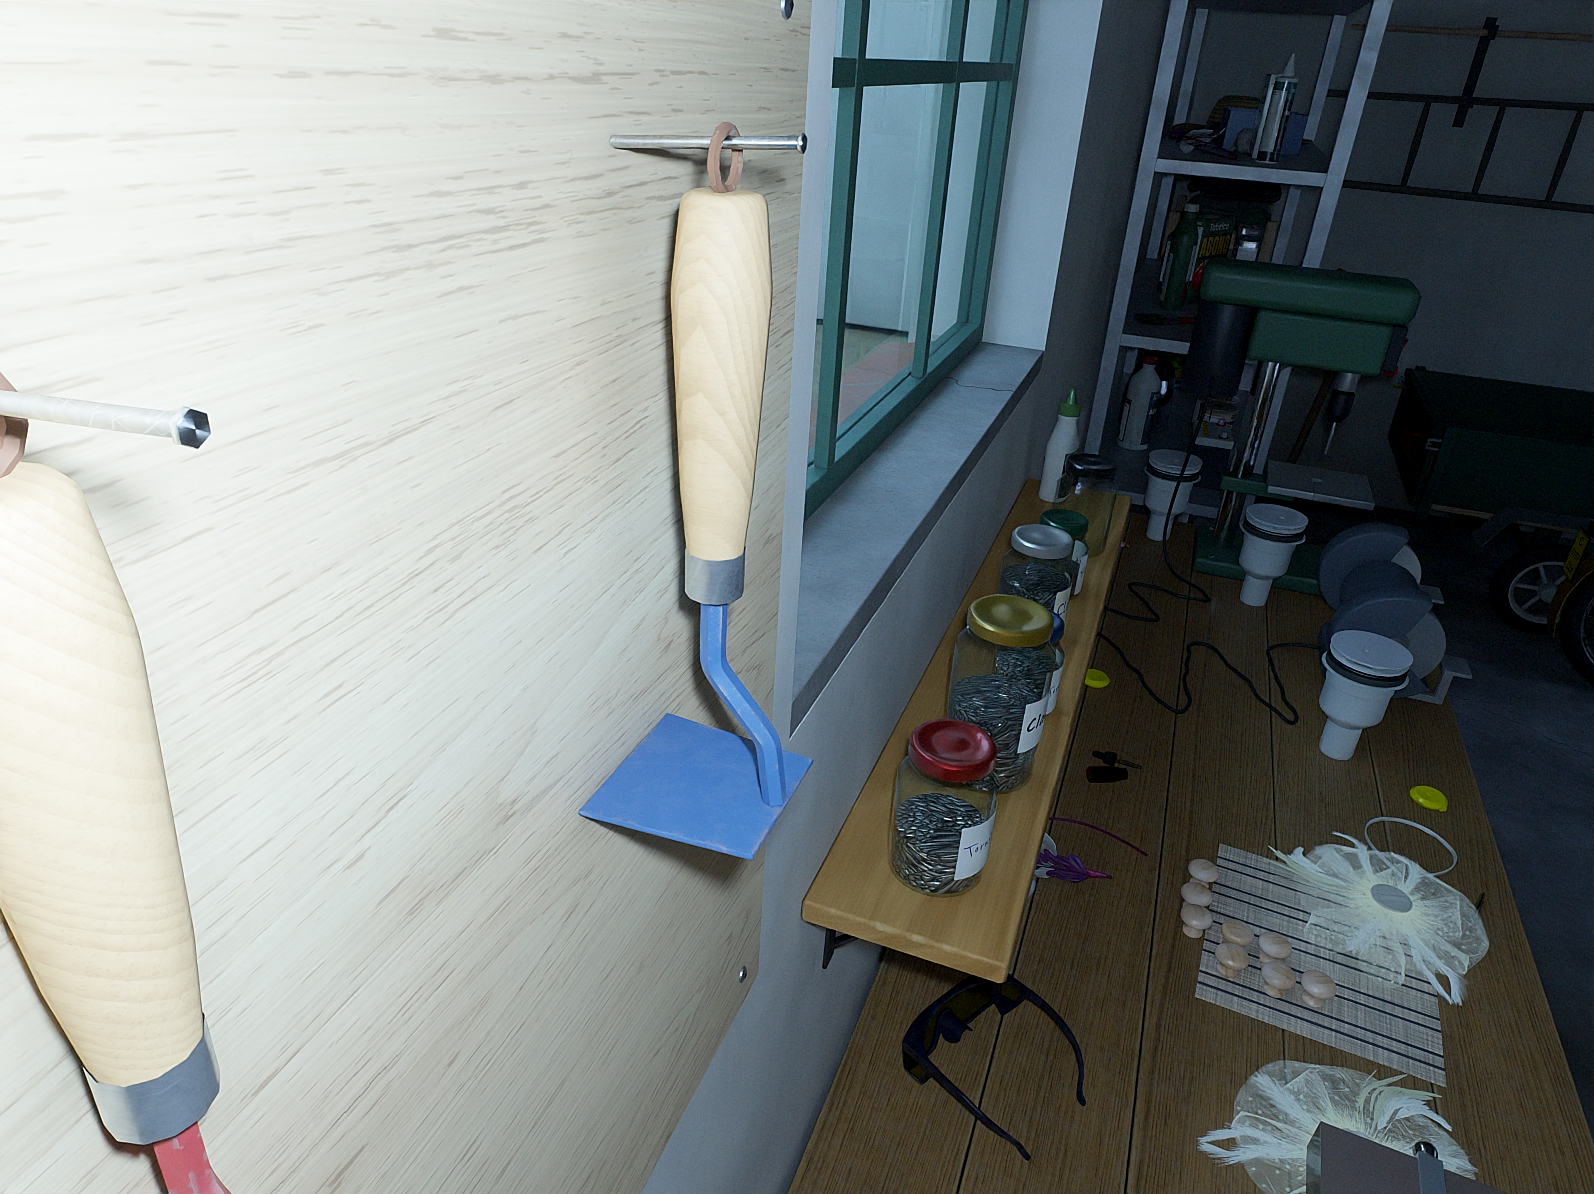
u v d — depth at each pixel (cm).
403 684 26.4
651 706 41.2
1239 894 135.4
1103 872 137.8
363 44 20.9
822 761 77.4
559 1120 41.4
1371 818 151.1
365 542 24.0
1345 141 214.6
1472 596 423.6
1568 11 409.0
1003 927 78.9
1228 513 221.1
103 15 16.0
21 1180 19.1
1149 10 188.6
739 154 29.6
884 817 89.5
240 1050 23.7
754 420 31.9
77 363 16.8
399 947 28.6
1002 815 90.6
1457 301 461.6
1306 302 195.8
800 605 77.9
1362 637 159.9
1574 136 418.8
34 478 14.6
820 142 50.4
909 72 92.8
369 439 23.4
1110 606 205.3
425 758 27.9
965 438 113.7
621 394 33.7
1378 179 453.5
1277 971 119.8
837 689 77.0
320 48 19.9
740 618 48.7
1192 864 135.7
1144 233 324.1
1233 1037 115.5
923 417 119.4
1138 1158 102.1
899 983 119.6
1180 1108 107.3
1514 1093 111.1
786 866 74.0
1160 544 233.2
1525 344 459.2
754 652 51.7
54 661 14.6
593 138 29.1
